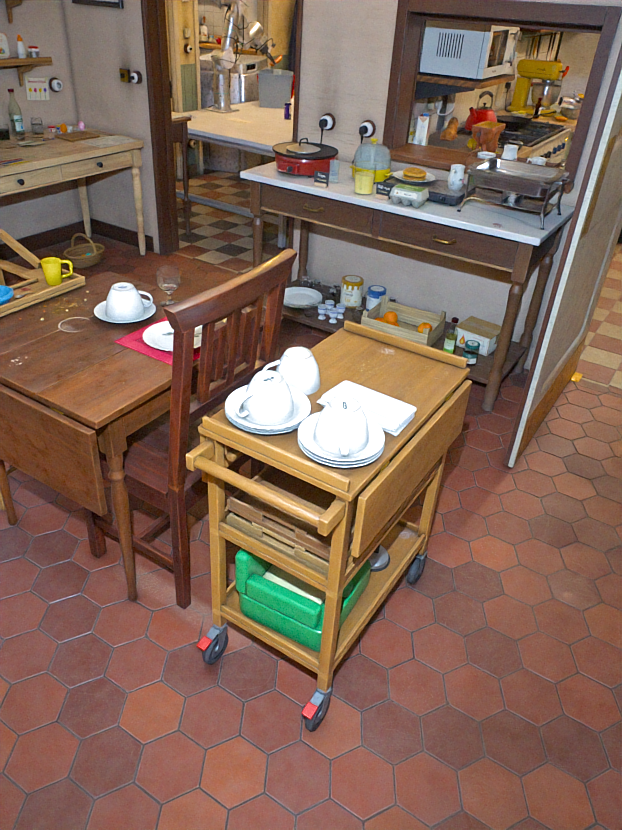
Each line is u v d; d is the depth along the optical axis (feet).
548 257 10.328
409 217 9.682
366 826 5.203
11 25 12.935
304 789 5.412
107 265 14.539
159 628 6.642
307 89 11.516
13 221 14.357
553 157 14.623
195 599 6.967
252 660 6.388
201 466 4.803
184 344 5.021
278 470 5.850
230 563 7.414
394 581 6.427
